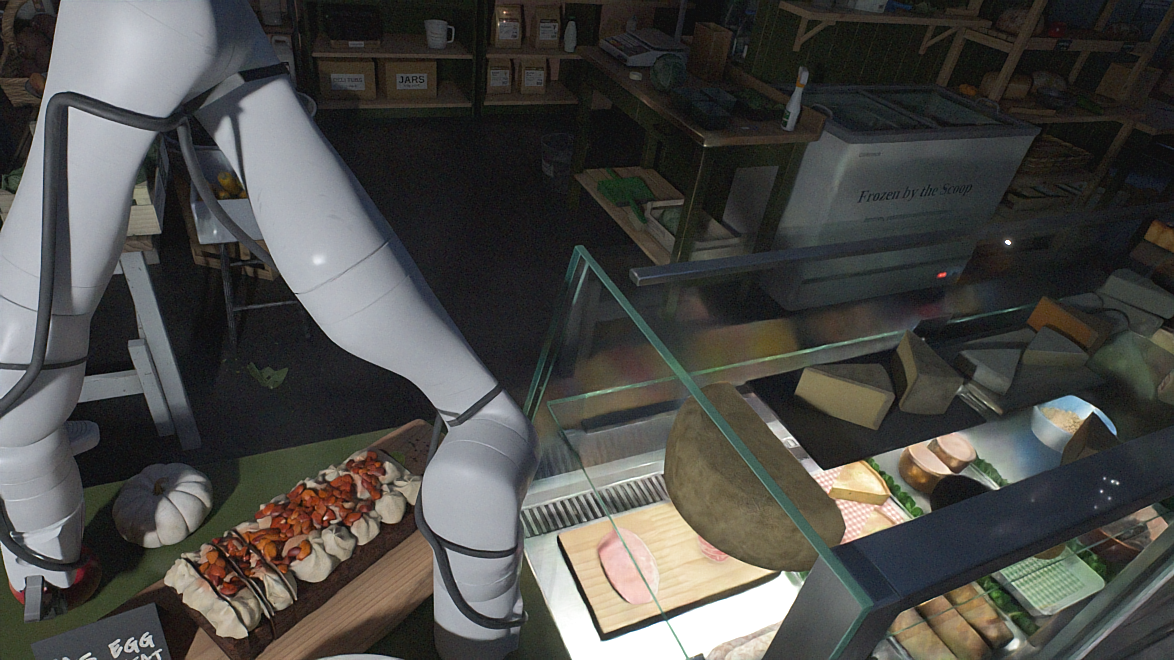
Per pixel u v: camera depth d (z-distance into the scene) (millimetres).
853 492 1352
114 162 443
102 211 461
